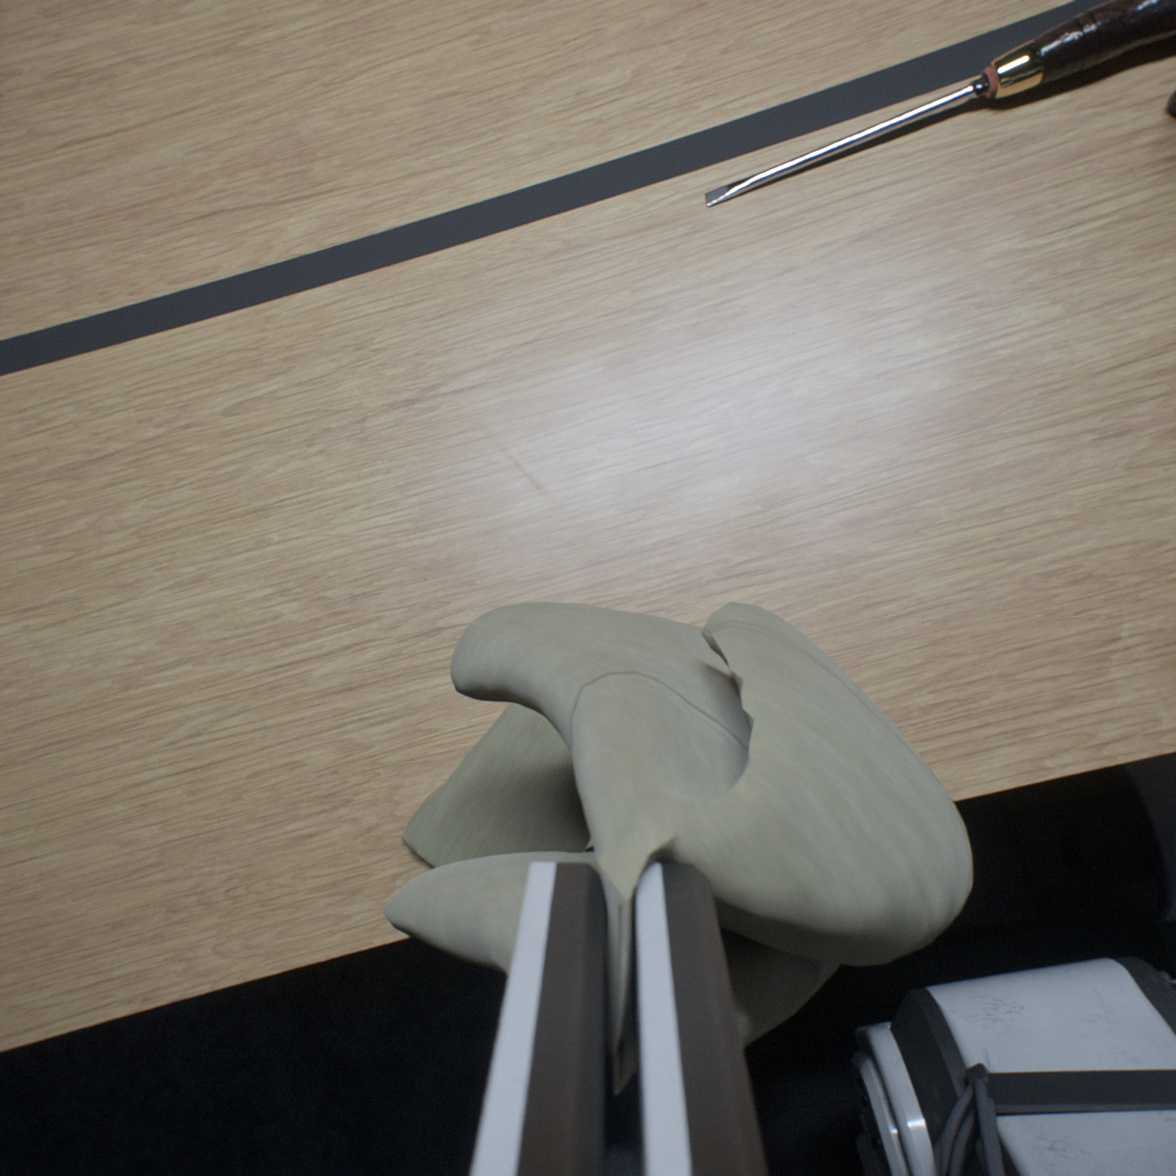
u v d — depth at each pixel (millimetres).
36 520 566
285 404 559
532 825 497
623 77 563
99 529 561
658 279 542
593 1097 84
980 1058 528
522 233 556
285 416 557
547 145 563
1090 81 528
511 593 525
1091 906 954
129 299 581
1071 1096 489
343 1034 1214
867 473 511
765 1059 991
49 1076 1252
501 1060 86
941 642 493
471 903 221
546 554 526
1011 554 495
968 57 538
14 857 537
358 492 545
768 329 529
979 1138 512
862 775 191
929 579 498
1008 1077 505
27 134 605
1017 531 496
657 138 555
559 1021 91
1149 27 506
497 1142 77
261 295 571
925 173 531
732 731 216
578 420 535
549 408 538
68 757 542
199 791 530
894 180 533
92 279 586
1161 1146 462
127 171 594
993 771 480
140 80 602
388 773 518
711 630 244
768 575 509
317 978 1228
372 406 552
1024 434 504
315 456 551
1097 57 513
